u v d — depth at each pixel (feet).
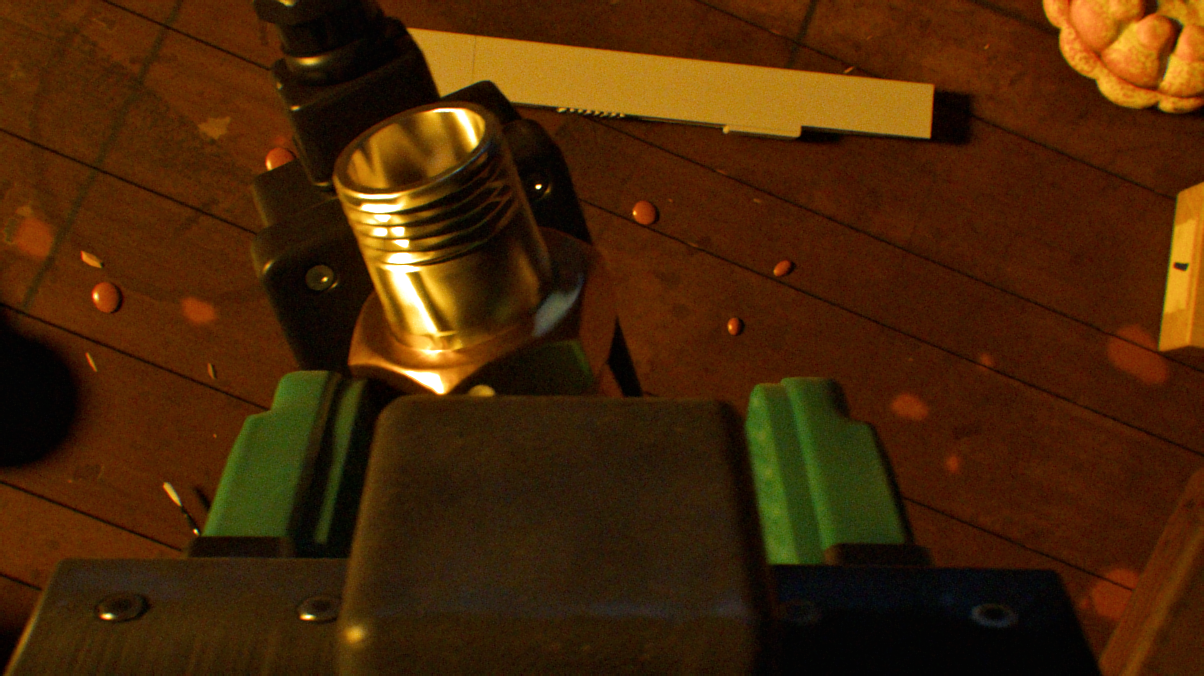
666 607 0.429
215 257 1.640
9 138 1.629
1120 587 1.707
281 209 0.925
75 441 1.614
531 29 1.689
